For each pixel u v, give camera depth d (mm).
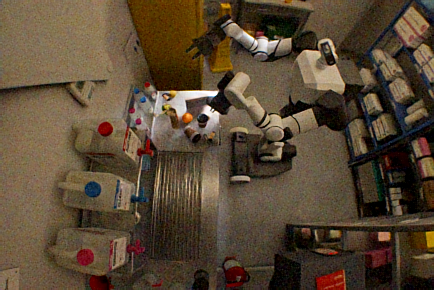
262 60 1006
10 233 345
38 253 431
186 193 1017
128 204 674
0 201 328
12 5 261
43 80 422
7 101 344
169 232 943
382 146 1456
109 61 804
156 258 868
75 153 658
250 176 1858
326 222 1652
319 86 685
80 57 575
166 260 865
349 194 1859
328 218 1775
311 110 701
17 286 325
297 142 2096
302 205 1838
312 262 684
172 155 1095
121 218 717
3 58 278
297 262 718
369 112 1651
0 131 331
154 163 1082
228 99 723
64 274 529
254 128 2160
